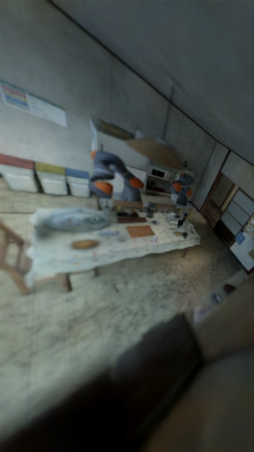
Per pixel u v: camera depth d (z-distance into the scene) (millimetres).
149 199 1926
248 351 510
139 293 1377
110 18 554
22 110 1299
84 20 912
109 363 159
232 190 4409
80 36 1223
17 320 871
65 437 117
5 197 1362
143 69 1108
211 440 295
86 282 1209
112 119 1717
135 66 1240
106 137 1465
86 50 1287
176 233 1608
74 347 913
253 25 196
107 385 148
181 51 409
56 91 1340
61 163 1710
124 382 156
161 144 918
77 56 1280
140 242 1257
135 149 813
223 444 266
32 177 1469
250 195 2519
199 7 229
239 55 268
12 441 106
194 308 949
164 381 605
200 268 2114
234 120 699
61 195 1730
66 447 114
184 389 673
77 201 1795
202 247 2554
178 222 1722
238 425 276
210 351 724
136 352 624
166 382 606
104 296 1205
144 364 610
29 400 711
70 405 128
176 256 2027
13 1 983
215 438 292
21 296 952
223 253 2798
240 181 2638
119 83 1549
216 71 380
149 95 1773
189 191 2206
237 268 2669
